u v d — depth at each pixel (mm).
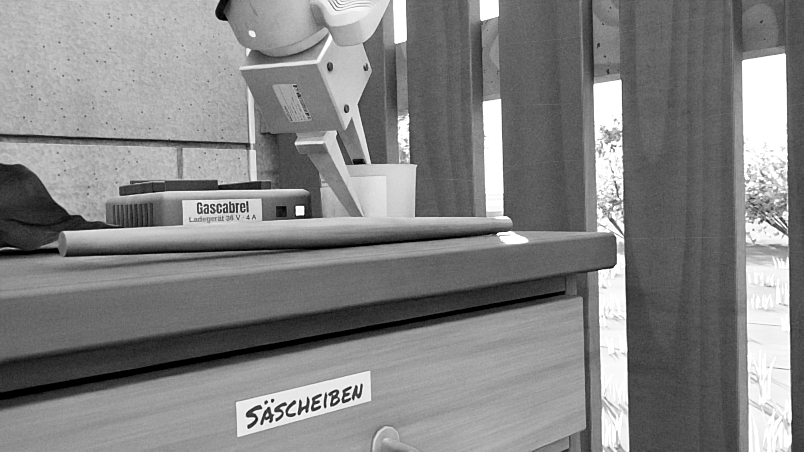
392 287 429
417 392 463
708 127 581
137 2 972
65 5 910
